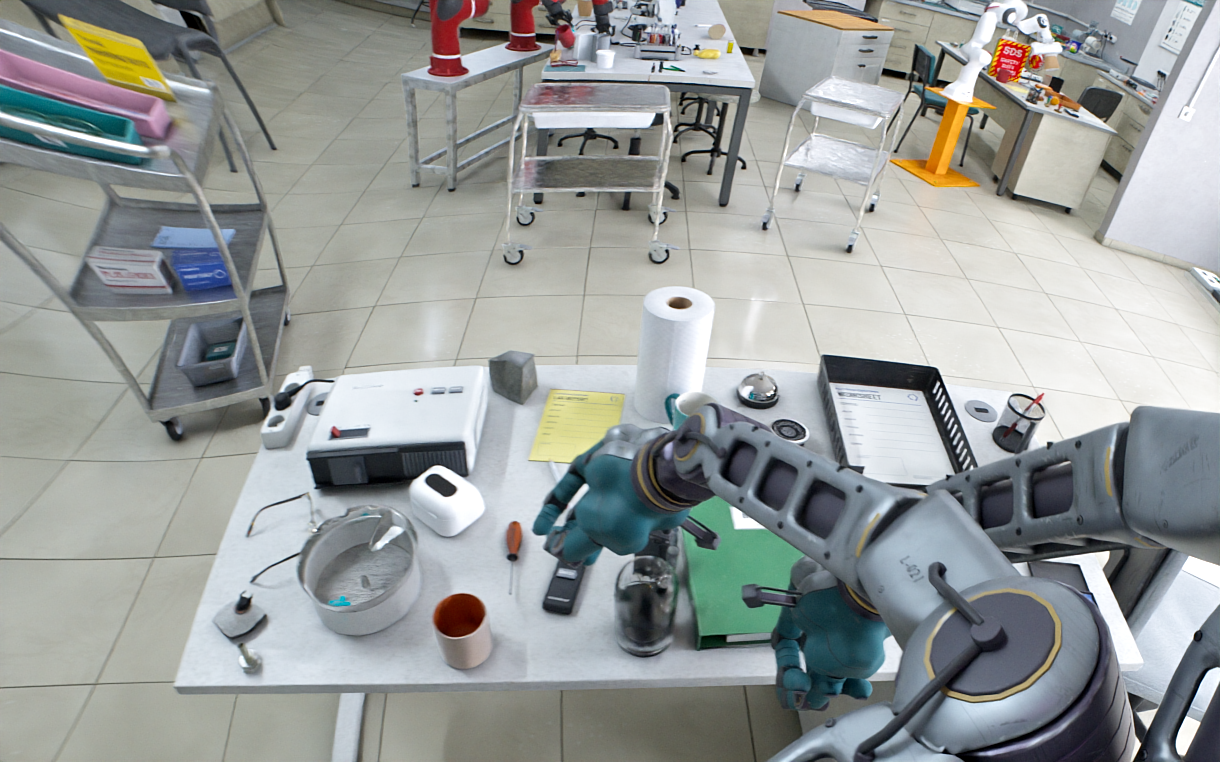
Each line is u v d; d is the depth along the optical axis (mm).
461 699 1844
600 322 2864
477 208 3350
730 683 1168
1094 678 361
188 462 2068
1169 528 409
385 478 1208
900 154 4833
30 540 1778
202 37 3054
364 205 3264
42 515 1834
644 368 1364
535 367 1411
